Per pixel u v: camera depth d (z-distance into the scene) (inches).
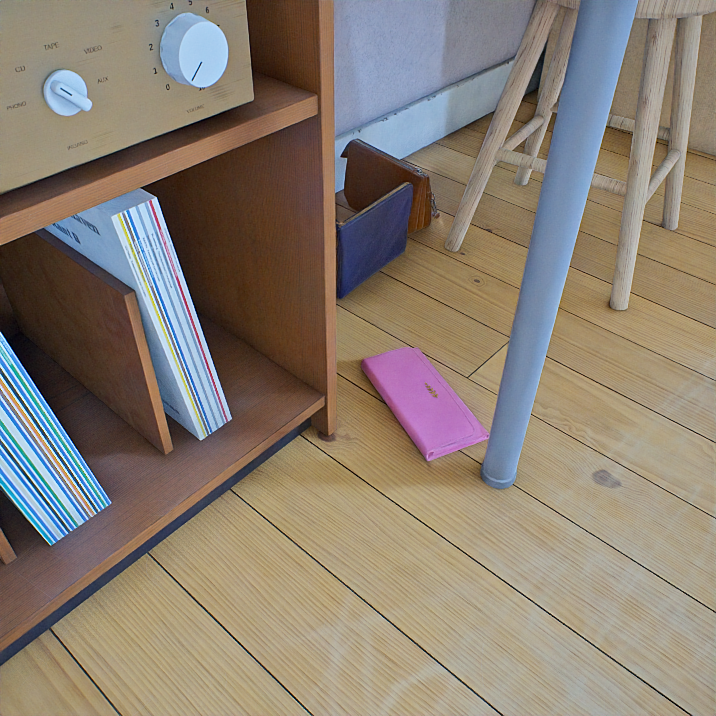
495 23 62.53
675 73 43.95
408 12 52.97
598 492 33.38
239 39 20.91
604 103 21.16
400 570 30.08
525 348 27.71
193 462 30.64
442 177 57.52
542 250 24.76
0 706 25.62
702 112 60.18
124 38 18.16
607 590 29.50
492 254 48.92
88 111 18.33
